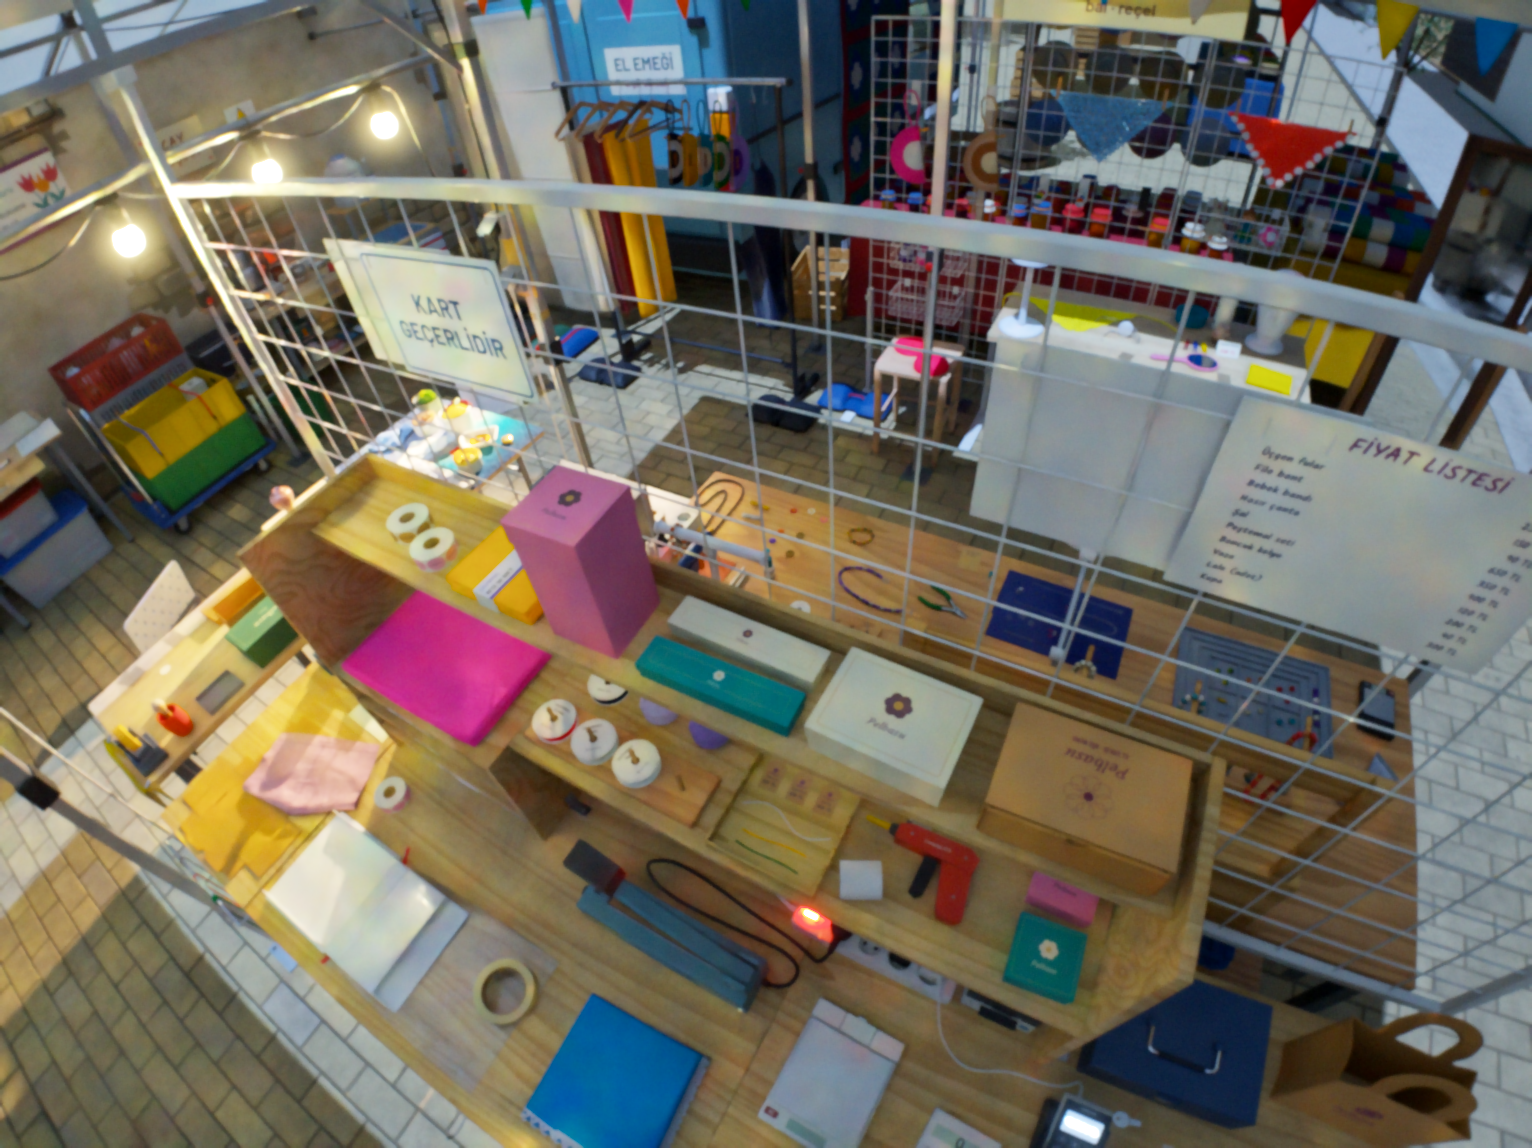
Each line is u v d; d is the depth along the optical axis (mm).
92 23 879
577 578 794
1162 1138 872
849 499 3047
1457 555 484
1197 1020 917
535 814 1241
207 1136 1466
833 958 1115
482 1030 1063
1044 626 1557
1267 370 2199
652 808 1016
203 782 1422
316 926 1186
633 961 1134
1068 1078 951
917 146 2610
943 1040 1006
